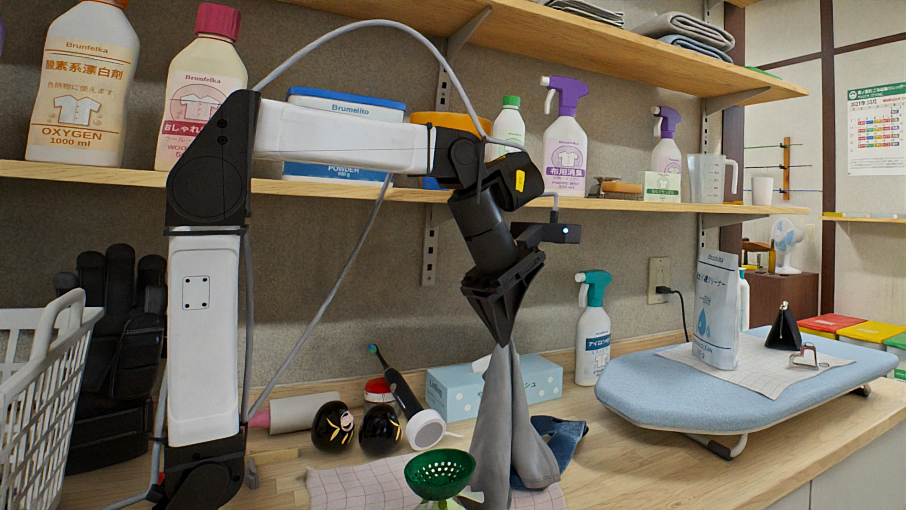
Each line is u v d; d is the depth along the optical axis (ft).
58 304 1.188
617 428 2.640
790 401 2.425
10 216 1.784
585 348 3.283
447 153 1.856
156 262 1.940
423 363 2.933
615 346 3.795
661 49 3.248
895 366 3.132
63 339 1.264
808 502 2.324
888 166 9.543
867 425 2.707
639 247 4.081
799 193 11.122
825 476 2.425
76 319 1.383
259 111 1.410
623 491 2.014
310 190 1.936
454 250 3.121
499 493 1.766
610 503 1.919
